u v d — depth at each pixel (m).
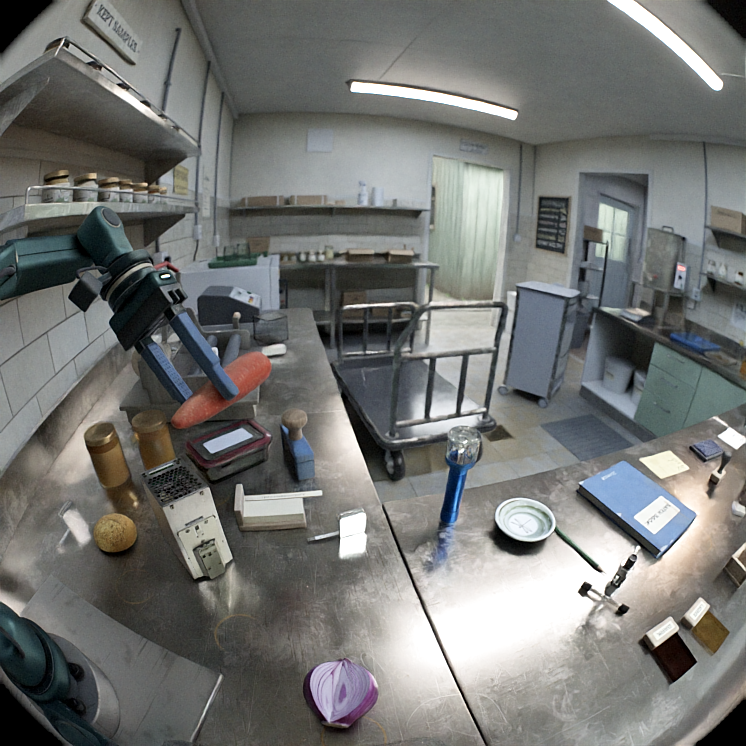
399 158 3.671
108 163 0.773
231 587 0.402
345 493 0.602
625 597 0.369
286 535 0.504
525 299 2.625
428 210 3.712
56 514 0.433
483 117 3.118
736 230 1.532
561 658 0.304
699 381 1.730
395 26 1.412
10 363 0.441
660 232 2.127
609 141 2.744
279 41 1.550
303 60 1.894
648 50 0.942
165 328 0.749
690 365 1.800
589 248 4.643
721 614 0.270
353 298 3.797
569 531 0.510
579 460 2.109
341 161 3.552
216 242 2.675
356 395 2.205
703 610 0.286
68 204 0.358
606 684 0.250
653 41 0.829
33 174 0.425
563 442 2.296
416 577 0.445
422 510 0.570
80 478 0.533
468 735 0.227
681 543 0.436
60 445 0.591
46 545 0.365
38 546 0.356
